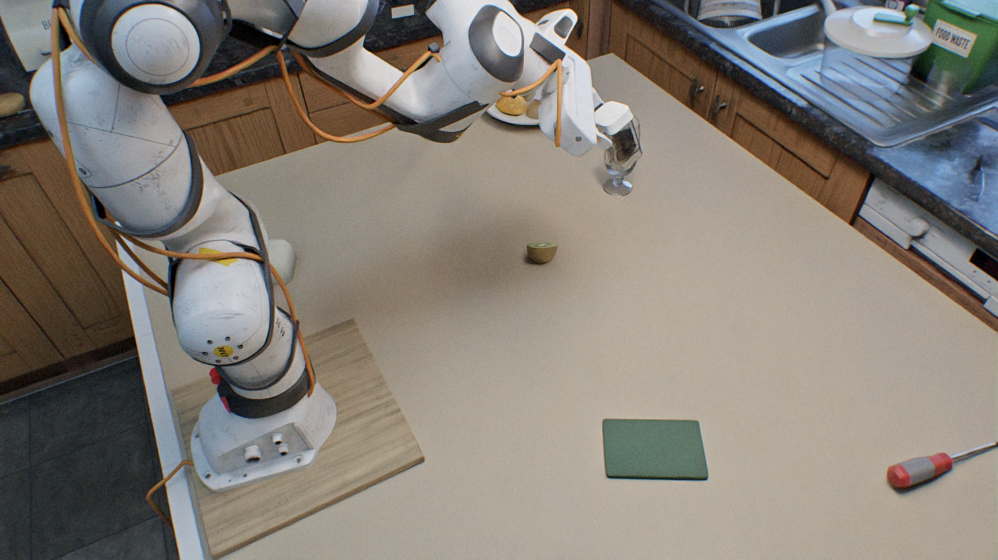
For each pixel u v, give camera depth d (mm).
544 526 982
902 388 1118
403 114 891
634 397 1127
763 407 1104
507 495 1017
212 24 606
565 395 1135
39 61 1791
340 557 963
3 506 1942
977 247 1300
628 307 1263
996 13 1434
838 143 1474
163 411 1149
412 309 1281
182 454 1088
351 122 2016
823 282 1286
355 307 1291
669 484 1019
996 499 982
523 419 1106
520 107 1678
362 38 751
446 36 860
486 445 1076
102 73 638
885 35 1462
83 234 1875
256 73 1776
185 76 610
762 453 1047
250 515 995
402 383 1165
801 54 1904
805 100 1558
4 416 2155
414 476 1045
